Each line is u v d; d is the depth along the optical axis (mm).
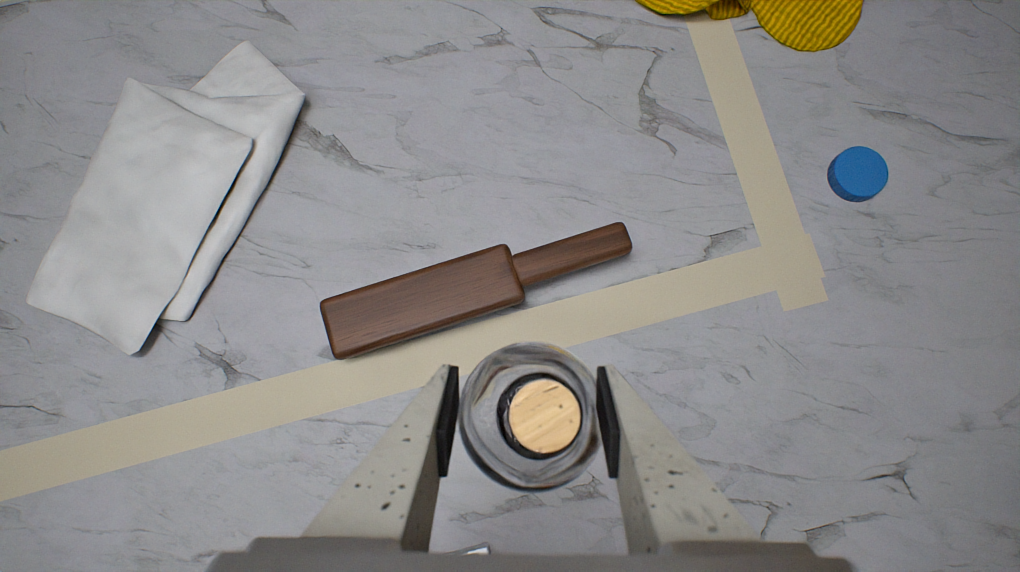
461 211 589
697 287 576
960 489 544
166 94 597
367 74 614
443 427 153
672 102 608
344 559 82
